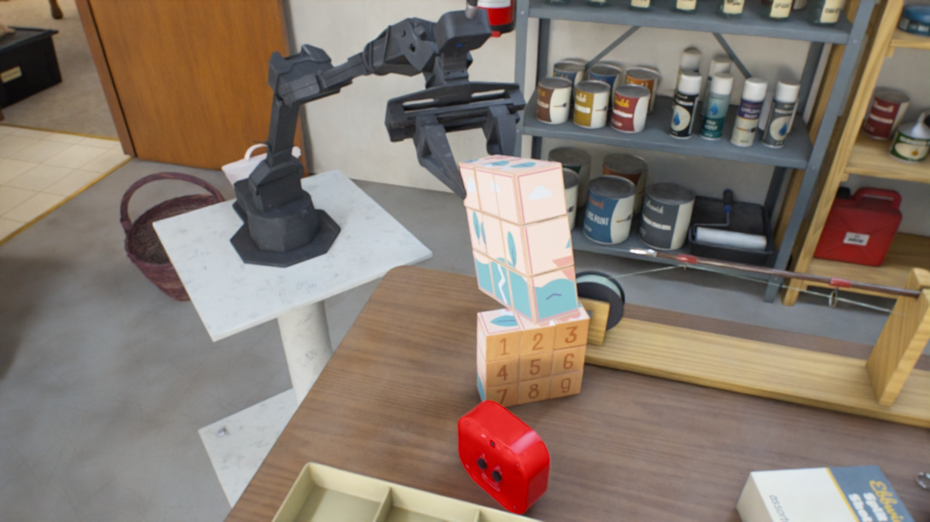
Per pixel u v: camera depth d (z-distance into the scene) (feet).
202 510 5.098
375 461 2.605
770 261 7.227
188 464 5.460
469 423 2.359
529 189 1.744
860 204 6.921
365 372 3.016
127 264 7.868
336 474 2.178
